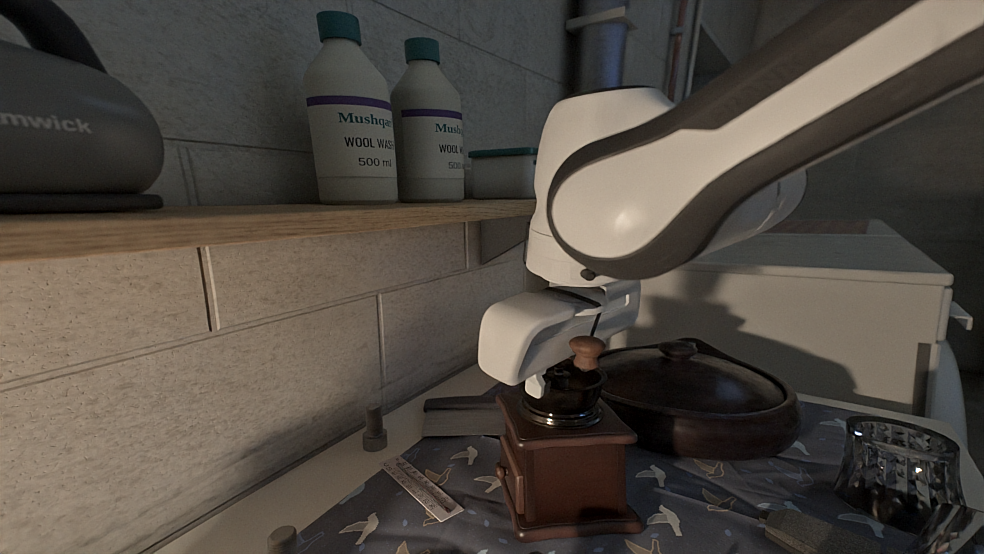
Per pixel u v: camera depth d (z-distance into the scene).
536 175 0.407
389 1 0.690
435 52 0.579
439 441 0.667
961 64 0.195
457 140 0.590
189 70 0.490
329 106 0.494
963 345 3.081
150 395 0.488
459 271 0.881
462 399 0.761
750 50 3.266
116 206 0.318
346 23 0.502
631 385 0.667
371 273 0.699
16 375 0.417
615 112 0.355
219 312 0.528
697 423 0.604
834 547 0.482
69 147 0.287
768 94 0.221
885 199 3.090
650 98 0.354
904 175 3.037
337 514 0.538
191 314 0.506
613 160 0.264
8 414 0.417
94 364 0.451
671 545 0.493
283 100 0.567
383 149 0.519
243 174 0.534
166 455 0.509
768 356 0.904
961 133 2.916
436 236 0.815
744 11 2.877
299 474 0.611
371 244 0.693
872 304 0.821
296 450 0.630
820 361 0.869
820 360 0.869
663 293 0.968
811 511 0.549
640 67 1.601
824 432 0.707
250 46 0.536
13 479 0.428
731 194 0.239
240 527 0.532
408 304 0.773
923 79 0.199
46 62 0.293
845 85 0.210
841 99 0.211
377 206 0.467
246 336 0.555
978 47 0.192
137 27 0.459
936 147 2.964
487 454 0.635
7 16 0.311
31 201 0.290
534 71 1.039
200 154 0.500
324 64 0.493
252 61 0.537
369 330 0.707
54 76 0.289
